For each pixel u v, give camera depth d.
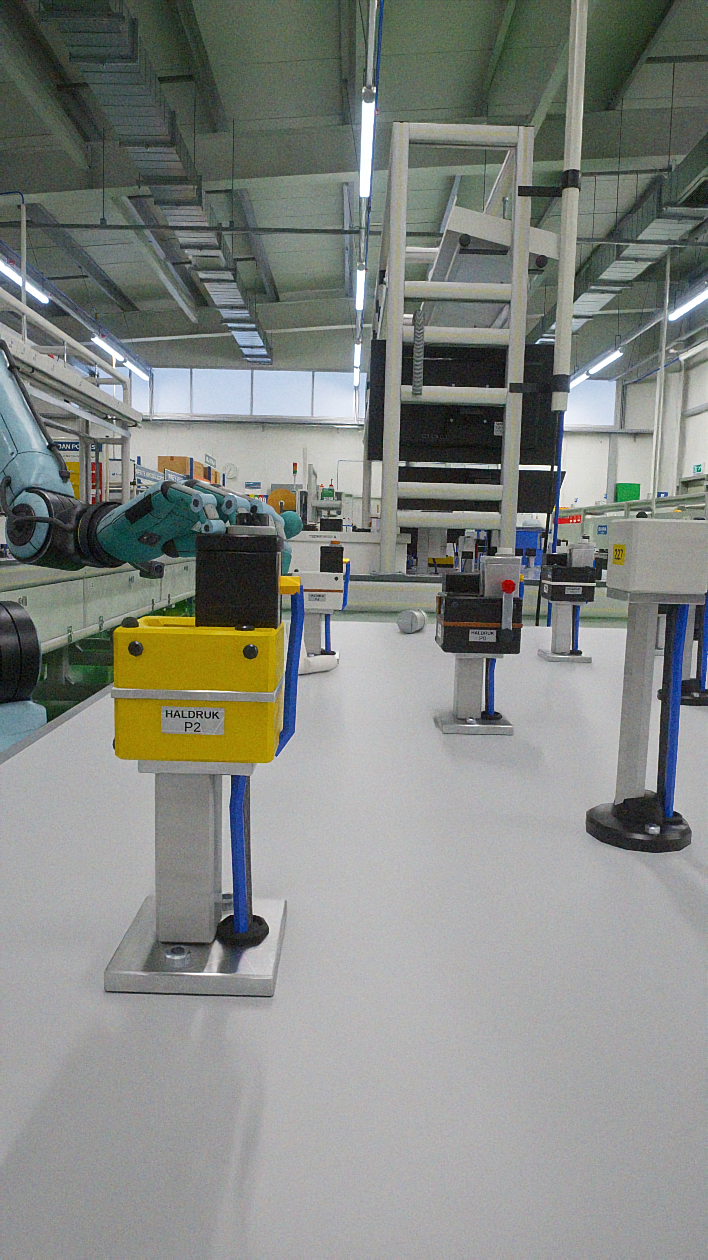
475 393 1.995
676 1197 0.141
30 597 2.590
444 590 0.519
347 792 0.365
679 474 14.574
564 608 0.786
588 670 0.731
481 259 2.141
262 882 0.268
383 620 2.067
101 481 7.235
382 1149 0.151
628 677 0.313
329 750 0.436
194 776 0.208
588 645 0.908
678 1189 0.143
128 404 5.302
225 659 0.197
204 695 0.198
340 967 0.216
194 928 0.213
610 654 0.839
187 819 0.210
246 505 0.683
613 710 0.559
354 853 0.295
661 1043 0.186
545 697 0.599
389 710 0.541
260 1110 0.161
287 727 0.218
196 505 0.666
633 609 0.309
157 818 0.210
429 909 0.252
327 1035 0.186
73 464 7.236
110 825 0.316
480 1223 0.135
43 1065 0.172
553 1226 0.134
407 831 0.319
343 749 0.439
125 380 5.214
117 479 12.763
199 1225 0.133
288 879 0.271
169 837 0.210
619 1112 0.163
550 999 0.203
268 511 0.696
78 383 4.046
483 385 2.075
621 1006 0.201
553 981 0.212
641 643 0.308
